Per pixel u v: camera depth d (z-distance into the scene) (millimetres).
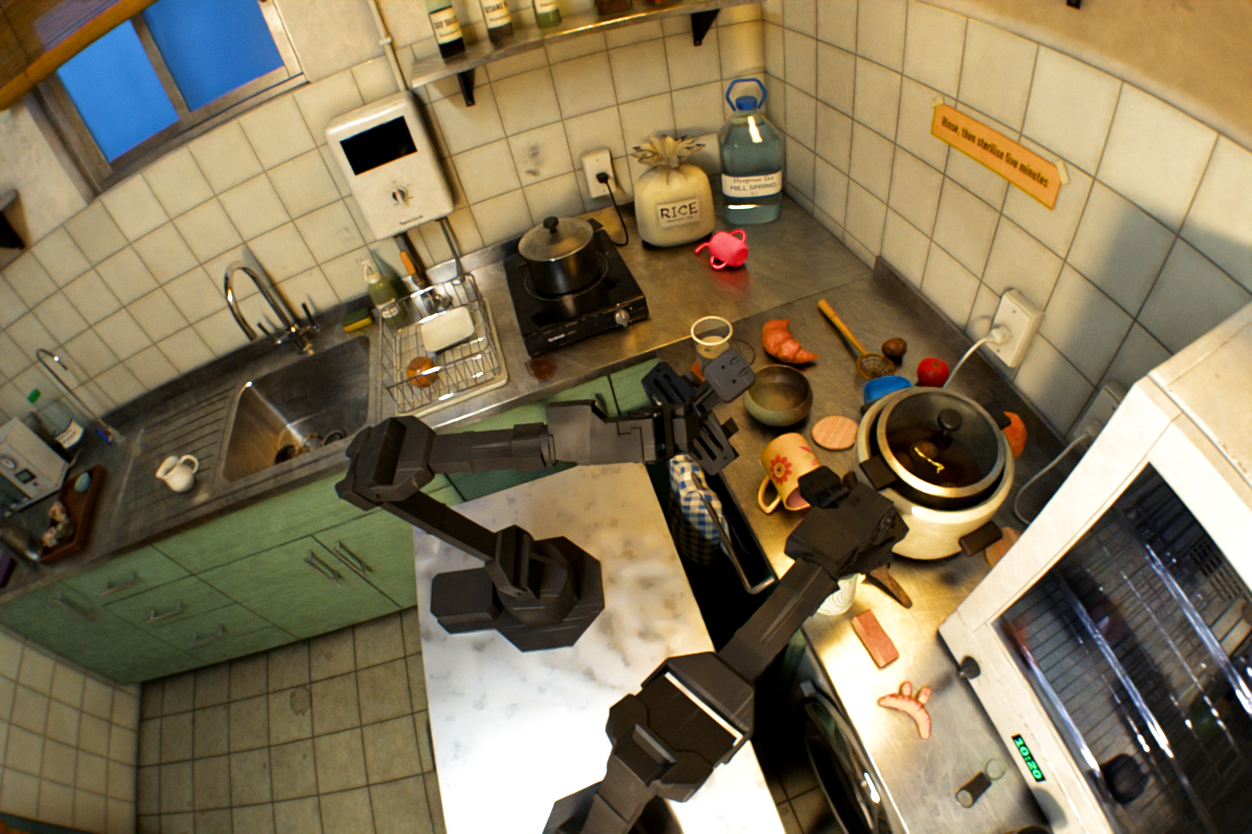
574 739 751
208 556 1222
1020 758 557
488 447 594
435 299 1462
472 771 731
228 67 999
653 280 1371
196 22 894
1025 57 631
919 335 1120
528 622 851
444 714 796
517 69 1199
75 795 1069
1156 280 566
